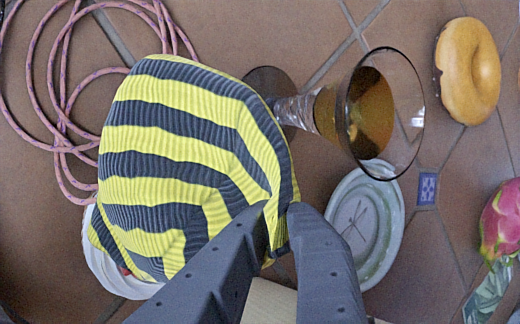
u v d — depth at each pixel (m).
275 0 0.315
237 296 0.106
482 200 0.499
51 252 0.244
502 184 0.468
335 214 0.350
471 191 0.481
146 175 0.135
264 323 0.247
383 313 0.410
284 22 0.321
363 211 0.368
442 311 0.472
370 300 0.397
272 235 0.115
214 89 0.134
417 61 0.407
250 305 0.270
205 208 0.131
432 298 0.457
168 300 0.094
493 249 0.481
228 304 0.100
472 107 0.397
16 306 0.233
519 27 0.537
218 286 0.096
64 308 0.250
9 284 0.230
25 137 0.229
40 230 0.240
